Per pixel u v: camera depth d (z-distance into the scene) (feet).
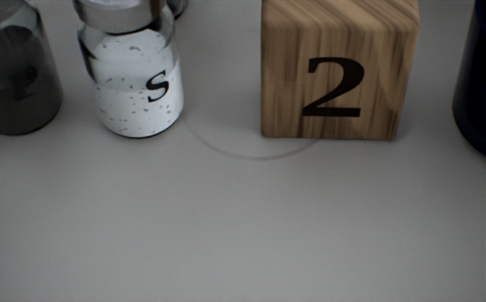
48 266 1.161
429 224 1.189
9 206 1.215
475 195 1.214
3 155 1.263
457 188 1.221
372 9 1.082
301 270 1.153
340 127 1.240
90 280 1.149
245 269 1.155
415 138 1.270
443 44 1.371
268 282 1.144
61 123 1.294
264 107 1.210
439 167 1.241
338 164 1.246
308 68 1.134
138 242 1.180
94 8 1.052
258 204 1.211
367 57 1.113
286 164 1.248
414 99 1.310
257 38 1.383
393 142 1.266
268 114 1.221
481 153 1.253
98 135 1.281
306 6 1.087
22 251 1.175
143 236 1.185
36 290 1.142
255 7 1.421
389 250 1.167
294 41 1.093
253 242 1.177
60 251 1.174
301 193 1.220
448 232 1.182
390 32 1.073
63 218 1.203
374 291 1.134
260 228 1.189
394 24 1.069
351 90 1.170
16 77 1.168
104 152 1.264
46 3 1.433
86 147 1.269
